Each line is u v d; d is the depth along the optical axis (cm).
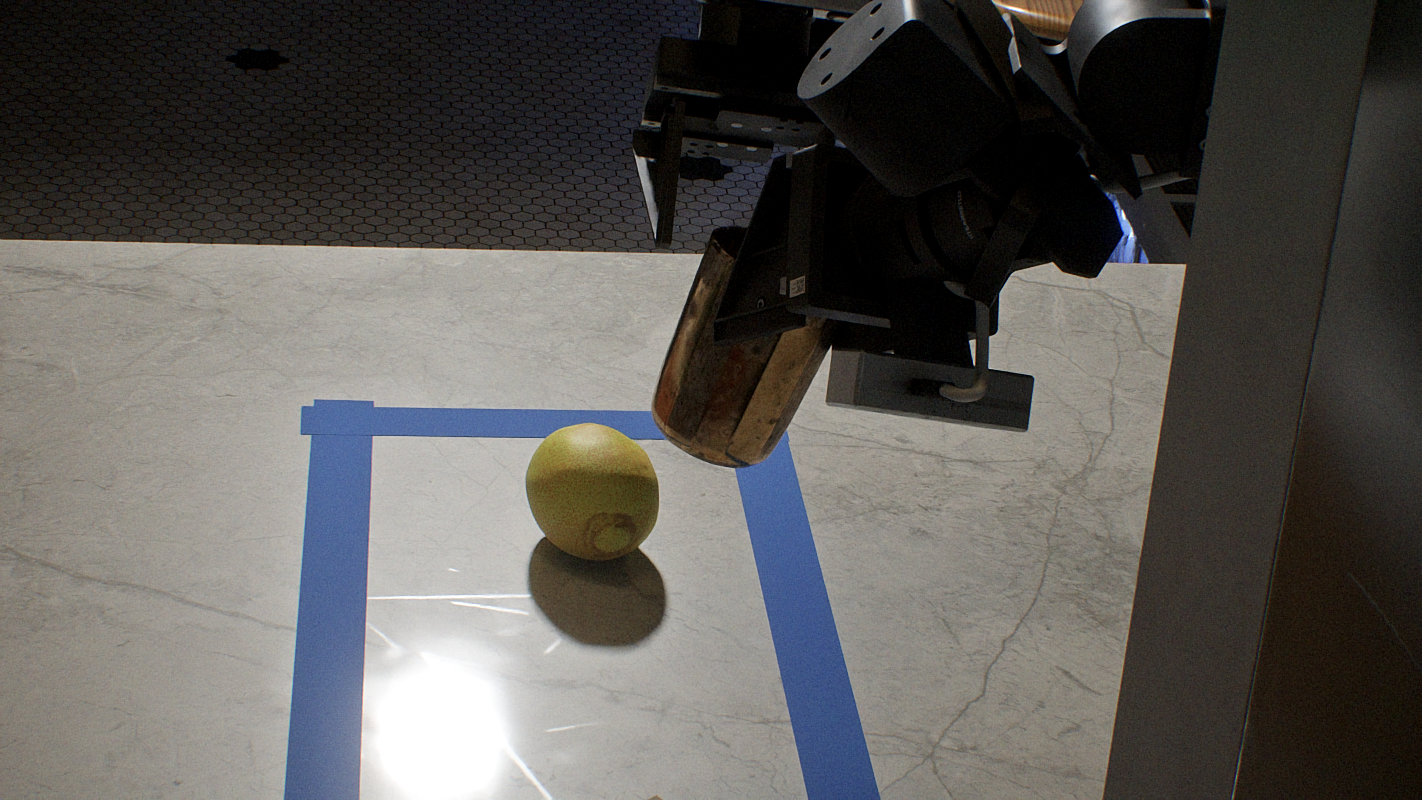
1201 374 24.2
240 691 159.6
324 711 158.4
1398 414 18.4
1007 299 210.0
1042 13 275.0
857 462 187.1
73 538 172.4
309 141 412.3
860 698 163.2
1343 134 20.7
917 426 192.0
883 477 185.6
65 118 413.5
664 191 146.5
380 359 195.1
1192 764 24.2
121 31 444.2
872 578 174.6
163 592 167.8
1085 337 205.4
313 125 417.5
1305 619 20.1
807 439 189.4
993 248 122.6
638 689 162.4
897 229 127.1
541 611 168.8
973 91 119.6
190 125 414.4
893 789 155.7
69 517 174.4
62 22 445.8
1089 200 123.5
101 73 429.0
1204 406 24.1
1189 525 24.4
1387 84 18.7
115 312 198.5
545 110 428.3
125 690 158.9
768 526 179.2
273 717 157.6
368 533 175.2
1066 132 294.4
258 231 385.1
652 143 153.5
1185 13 119.2
